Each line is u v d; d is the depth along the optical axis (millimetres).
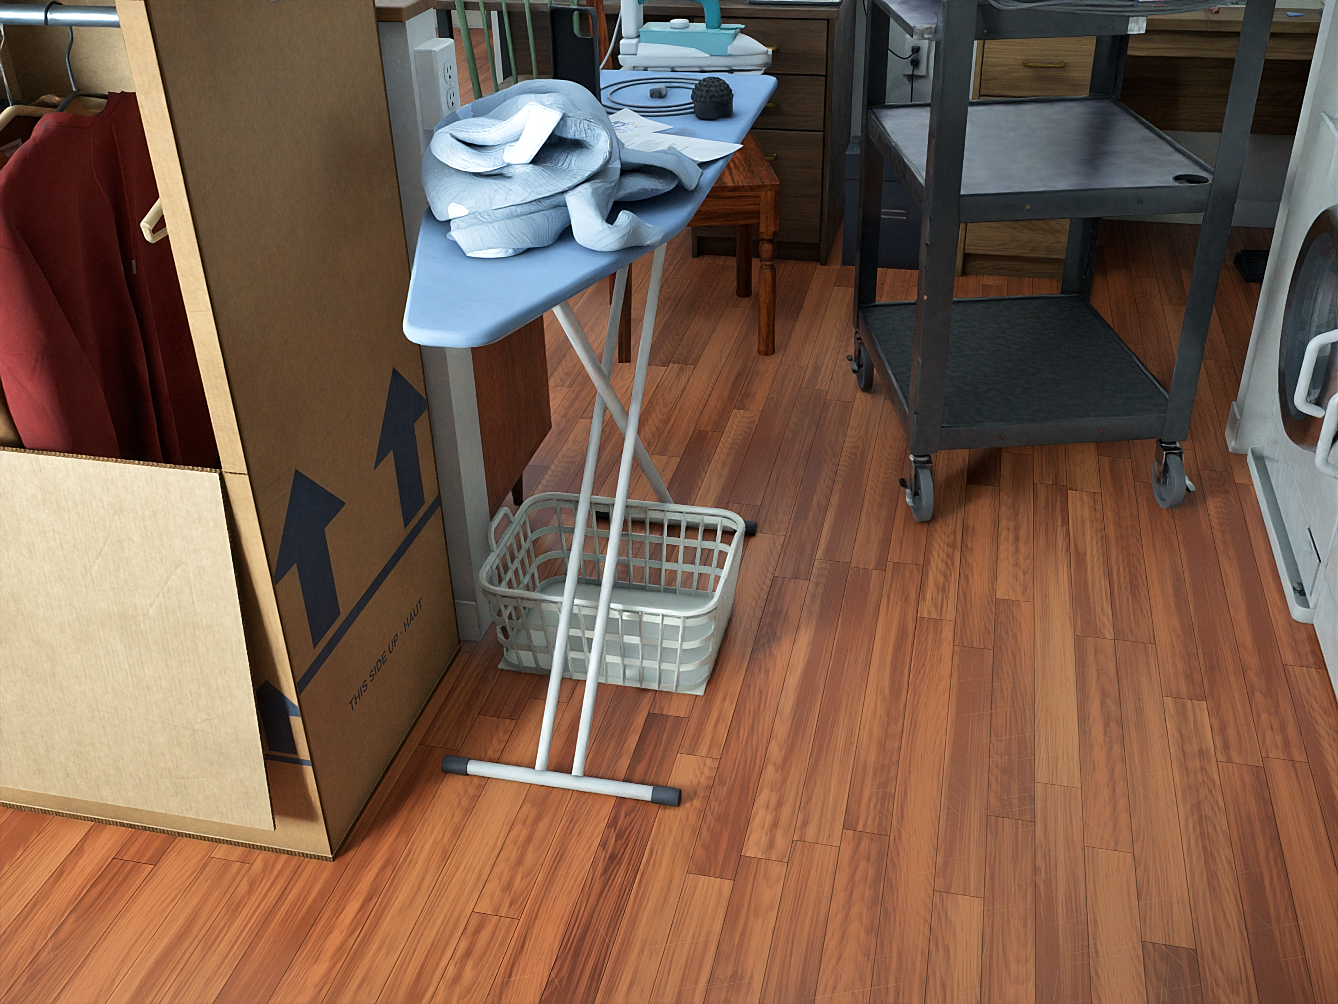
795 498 2785
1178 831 1945
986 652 2320
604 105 2180
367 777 2013
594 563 2589
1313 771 2047
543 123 1597
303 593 1752
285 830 1912
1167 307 3616
